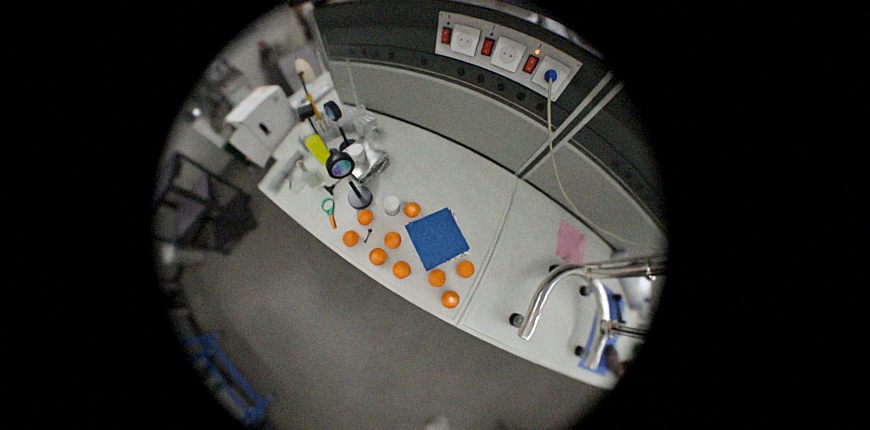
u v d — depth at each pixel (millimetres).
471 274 502
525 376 1085
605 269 367
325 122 717
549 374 1065
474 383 1099
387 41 402
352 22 357
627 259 303
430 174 669
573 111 307
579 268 441
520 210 625
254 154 616
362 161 577
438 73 452
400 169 676
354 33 400
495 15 215
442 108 590
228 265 1386
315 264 1426
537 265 555
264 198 1646
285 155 717
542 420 888
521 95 373
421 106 632
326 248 1473
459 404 1035
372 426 956
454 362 1172
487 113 504
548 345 456
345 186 653
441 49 363
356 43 441
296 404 980
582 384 968
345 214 616
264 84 1690
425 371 1150
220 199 1664
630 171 292
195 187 966
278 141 734
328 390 1063
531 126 443
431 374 1141
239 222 1348
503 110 457
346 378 1114
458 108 552
